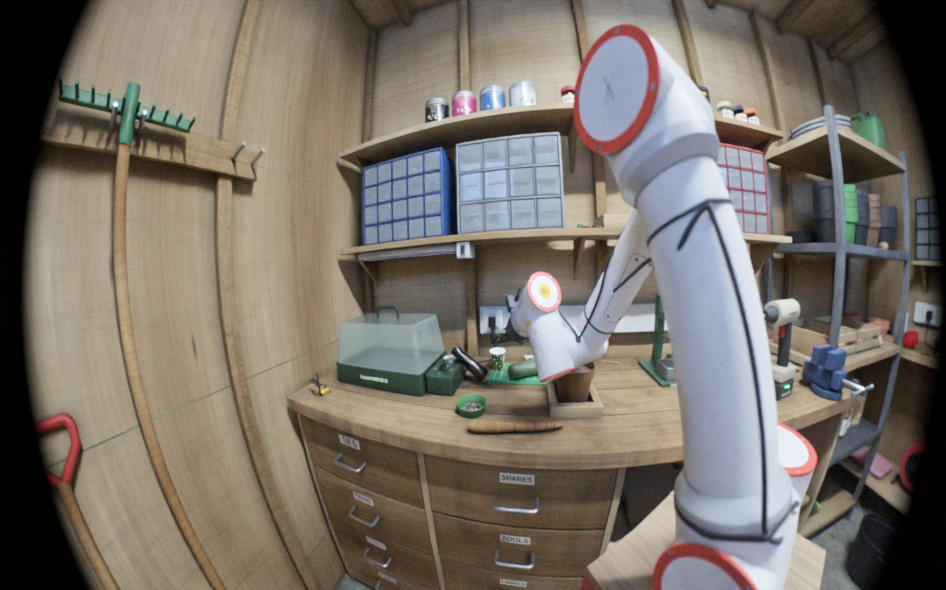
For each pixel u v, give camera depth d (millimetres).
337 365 789
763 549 74
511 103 796
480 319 1037
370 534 673
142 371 239
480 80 972
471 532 567
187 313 368
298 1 561
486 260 1051
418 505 596
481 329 1040
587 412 559
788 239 521
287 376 698
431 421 597
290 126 669
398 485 604
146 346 255
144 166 228
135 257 231
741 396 114
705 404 137
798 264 669
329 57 793
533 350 481
